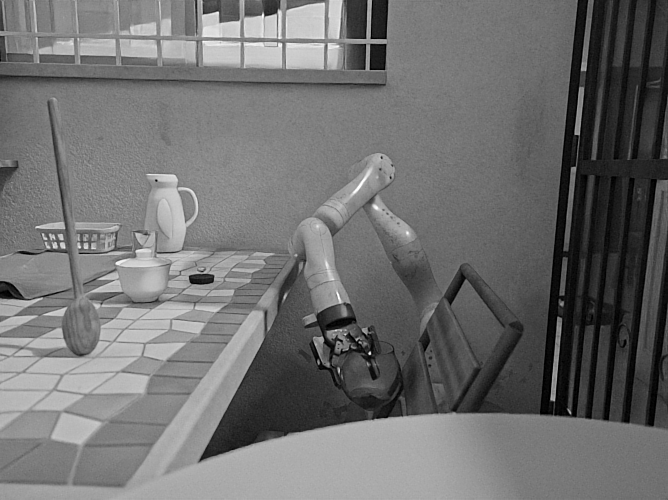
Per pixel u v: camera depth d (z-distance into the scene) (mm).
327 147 1596
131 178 1639
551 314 1646
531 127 1560
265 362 1710
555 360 2850
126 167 1635
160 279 986
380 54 1640
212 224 1649
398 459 453
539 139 1564
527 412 1693
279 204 1630
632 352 1186
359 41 1580
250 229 1646
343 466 441
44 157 1642
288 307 1678
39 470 465
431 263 1635
